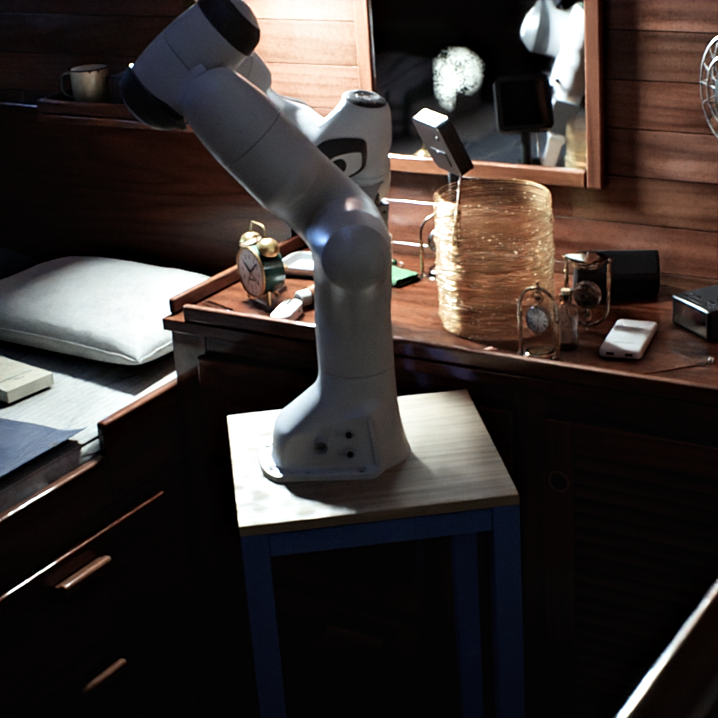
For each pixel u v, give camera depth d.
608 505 2.417
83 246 3.506
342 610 2.799
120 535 2.754
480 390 2.487
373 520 2.060
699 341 2.493
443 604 2.662
